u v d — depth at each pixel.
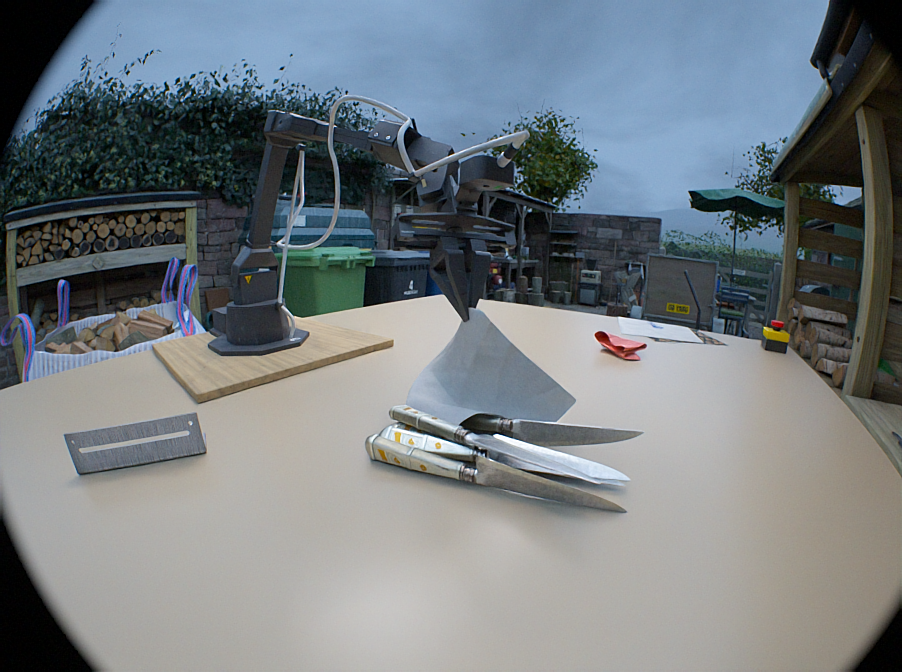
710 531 0.232
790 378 0.581
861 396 0.578
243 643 0.130
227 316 0.617
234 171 3.203
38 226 1.329
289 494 0.274
